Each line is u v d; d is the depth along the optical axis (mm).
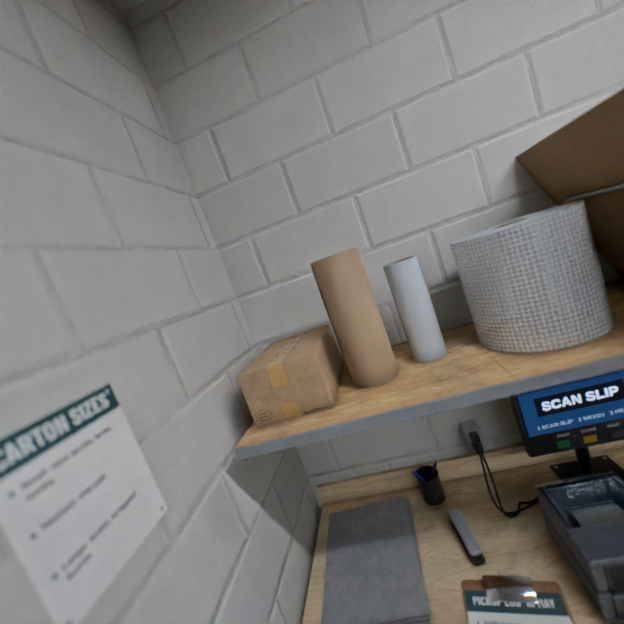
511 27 920
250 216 1145
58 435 477
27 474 426
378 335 844
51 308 530
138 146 915
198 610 614
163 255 864
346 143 1049
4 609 368
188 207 1079
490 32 931
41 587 403
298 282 1161
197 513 689
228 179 1133
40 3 728
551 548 841
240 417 970
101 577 471
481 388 664
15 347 463
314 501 1293
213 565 685
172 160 1077
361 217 1084
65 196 627
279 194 1114
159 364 722
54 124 657
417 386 770
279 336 1212
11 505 401
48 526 430
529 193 990
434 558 923
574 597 727
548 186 938
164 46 1085
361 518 1146
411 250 1078
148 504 581
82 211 654
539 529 899
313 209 1105
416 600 827
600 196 794
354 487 1252
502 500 1026
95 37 886
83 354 558
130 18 1086
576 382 911
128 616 492
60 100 693
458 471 1170
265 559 864
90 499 491
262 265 1171
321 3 986
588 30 893
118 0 1038
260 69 1049
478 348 859
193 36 1064
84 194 673
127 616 491
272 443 762
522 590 764
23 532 403
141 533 551
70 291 573
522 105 951
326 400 811
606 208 809
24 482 420
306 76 1031
